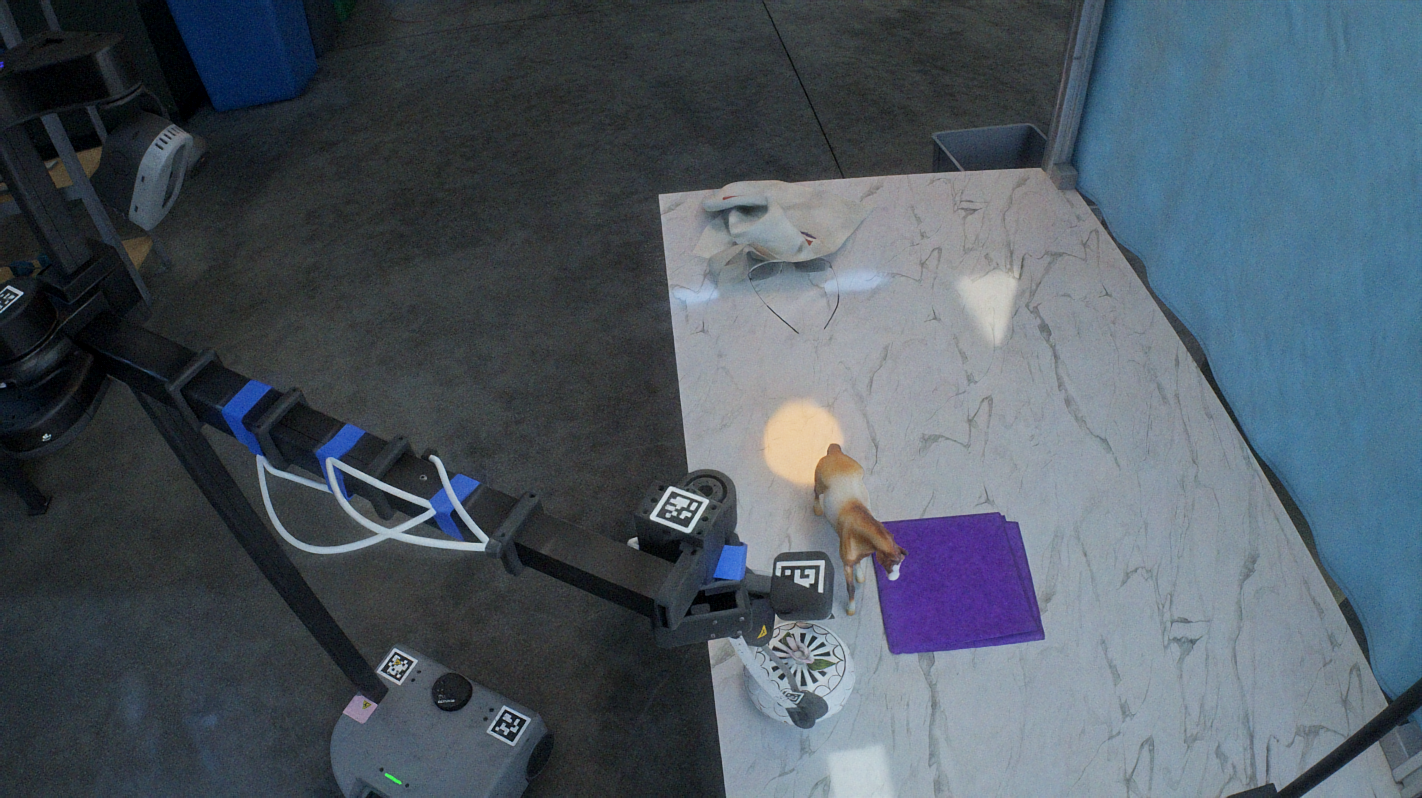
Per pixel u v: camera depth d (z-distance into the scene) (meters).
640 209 2.851
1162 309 2.420
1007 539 1.011
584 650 1.763
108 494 2.090
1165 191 1.277
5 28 1.881
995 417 1.159
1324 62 0.857
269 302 2.624
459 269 2.676
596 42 3.845
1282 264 0.998
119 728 1.623
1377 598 0.869
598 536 0.589
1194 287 1.228
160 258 2.796
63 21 3.124
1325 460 0.960
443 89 3.603
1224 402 1.260
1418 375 0.786
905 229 1.461
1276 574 0.957
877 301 1.333
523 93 3.513
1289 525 1.005
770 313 1.323
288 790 1.546
